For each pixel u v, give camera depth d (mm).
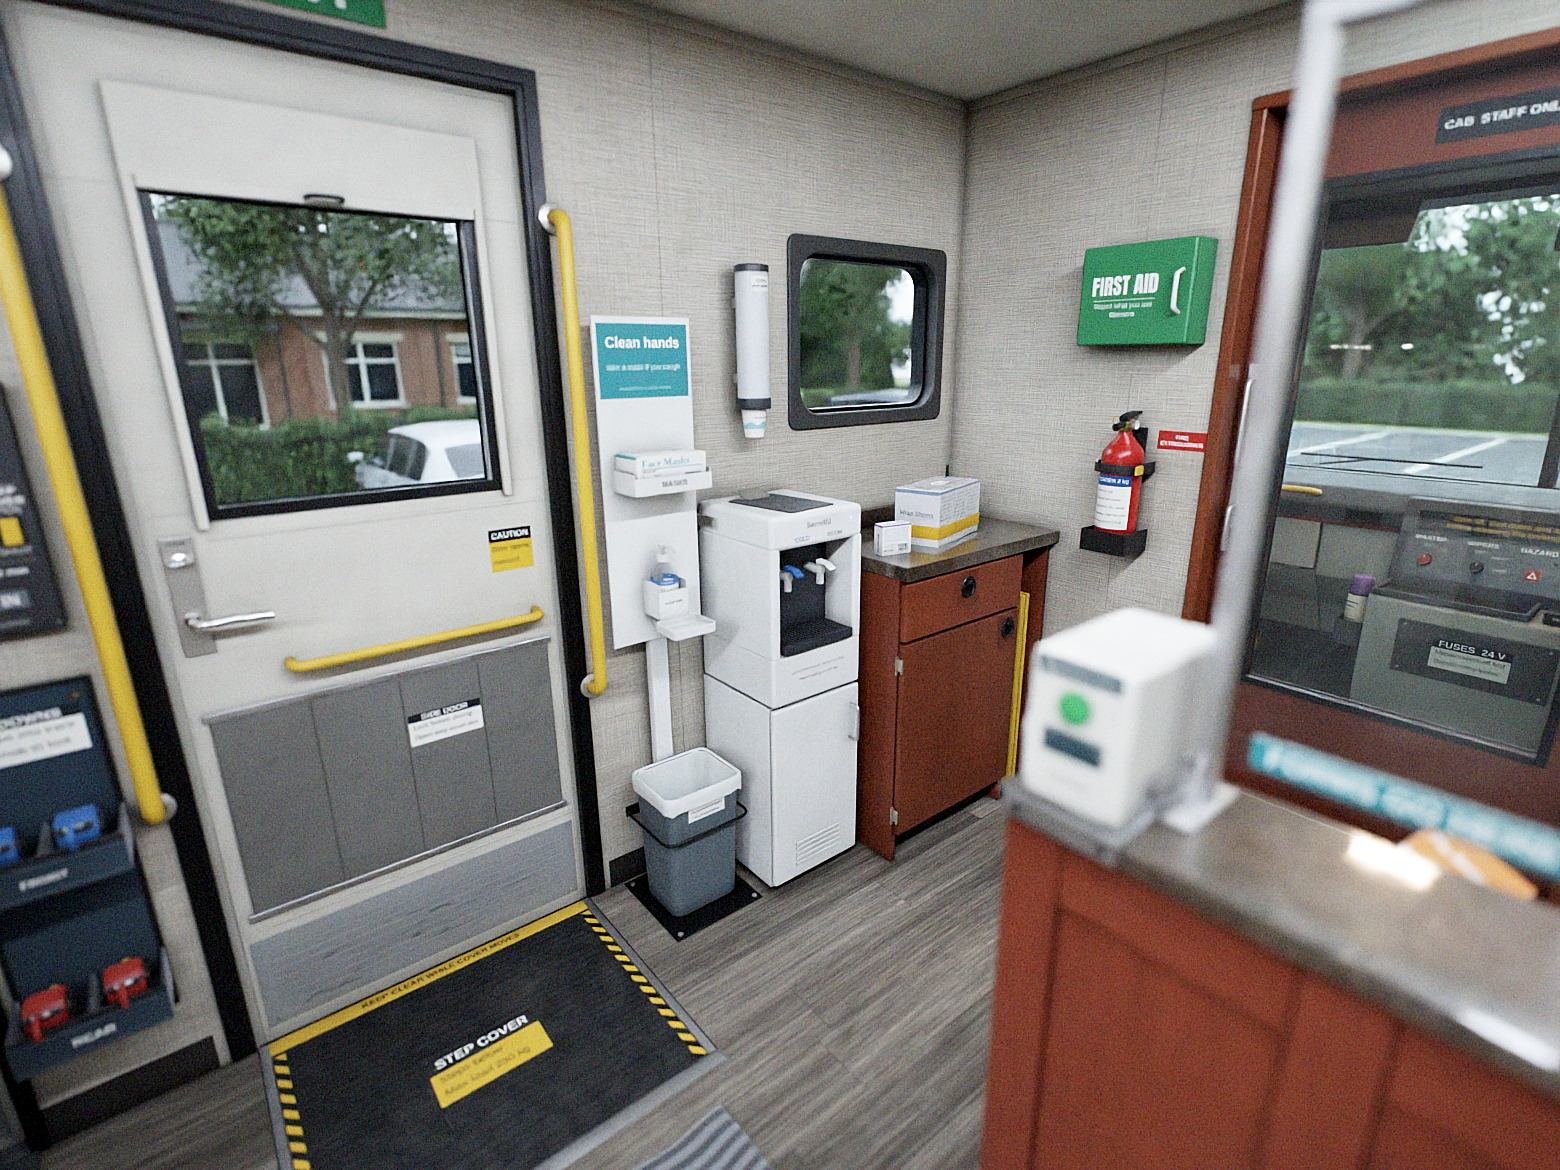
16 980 1378
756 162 1975
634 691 2081
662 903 2080
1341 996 645
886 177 2254
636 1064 1630
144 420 1352
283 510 1508
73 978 1430
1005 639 2366
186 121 1289
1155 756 793
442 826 1842
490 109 1590
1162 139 1983
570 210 1708
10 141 1162
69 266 1254
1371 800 699
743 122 1928
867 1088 1568
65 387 1256
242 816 1571
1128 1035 827
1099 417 2249
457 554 1737
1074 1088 898
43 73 1192
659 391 1878
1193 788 804
